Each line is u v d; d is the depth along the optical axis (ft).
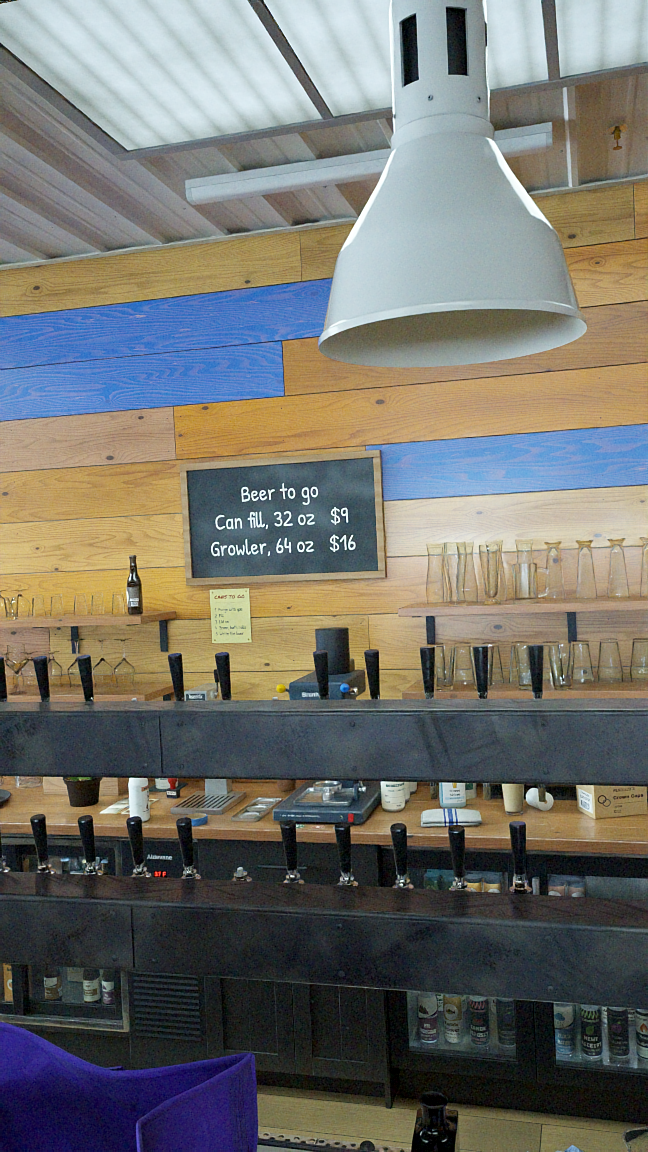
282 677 13.024
